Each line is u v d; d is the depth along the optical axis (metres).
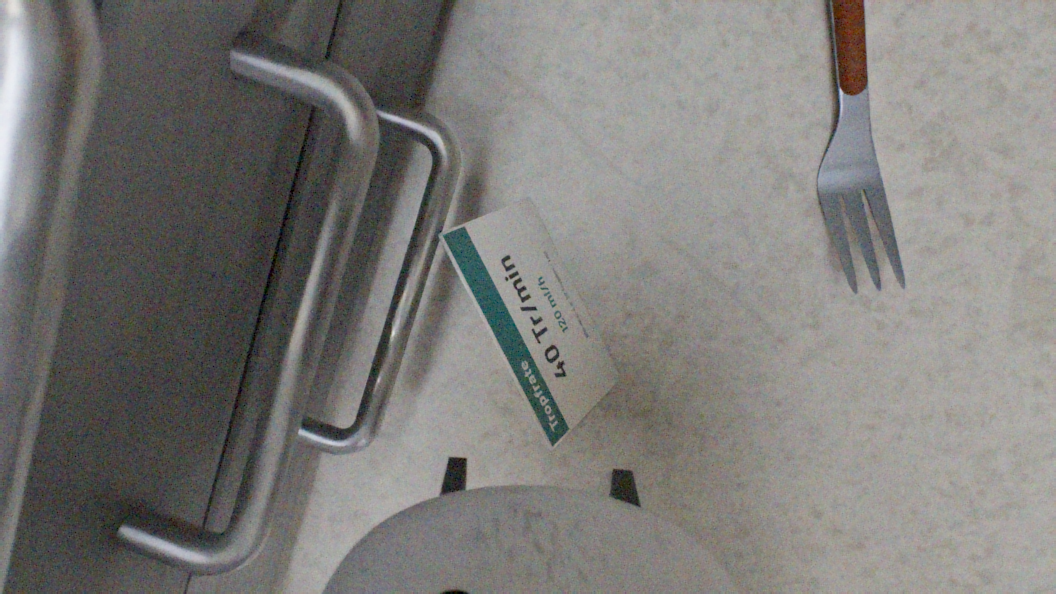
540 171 0.269
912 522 0.269
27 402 0.071
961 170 0.246
